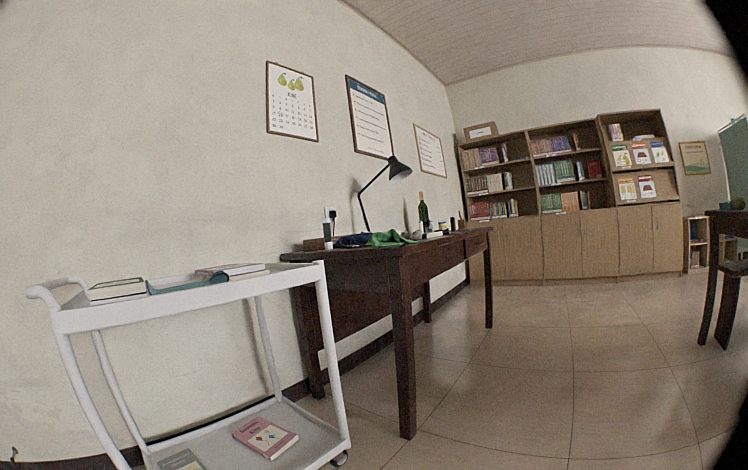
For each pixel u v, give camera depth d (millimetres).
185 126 838
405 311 766
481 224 2788
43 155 412
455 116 3216
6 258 301
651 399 407
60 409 359
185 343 799
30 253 388
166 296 387
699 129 798
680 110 980
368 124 1714
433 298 2283
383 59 2000
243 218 1030
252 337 1013
